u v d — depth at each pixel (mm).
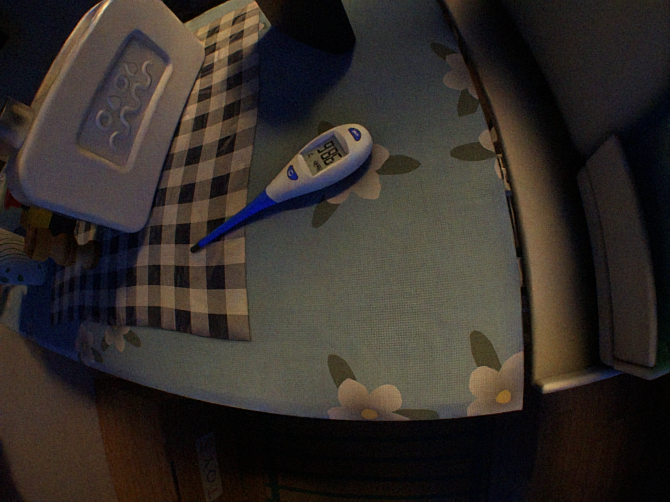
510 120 164
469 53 182
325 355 147
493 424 802
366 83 170
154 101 187
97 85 137
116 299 205
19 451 452
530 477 698
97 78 136
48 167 119
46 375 668
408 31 169
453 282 134
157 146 198
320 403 143
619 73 71
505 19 176
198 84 222
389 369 136
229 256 175
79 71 122
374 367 138
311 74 185
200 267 181
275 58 199
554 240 144
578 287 134
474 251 134
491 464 767
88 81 130
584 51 90
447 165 146
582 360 124
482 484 752
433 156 149
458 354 127
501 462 756
